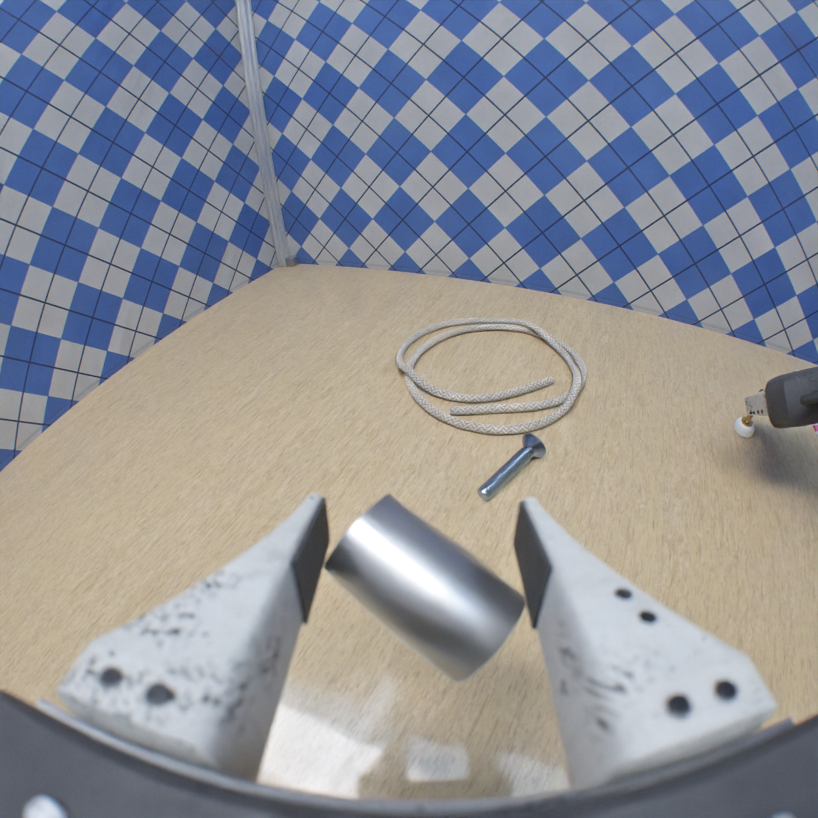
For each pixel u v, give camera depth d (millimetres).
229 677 51
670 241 443
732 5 200
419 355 455
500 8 342
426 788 154
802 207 309
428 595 90
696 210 399
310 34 453
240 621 62
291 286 669
